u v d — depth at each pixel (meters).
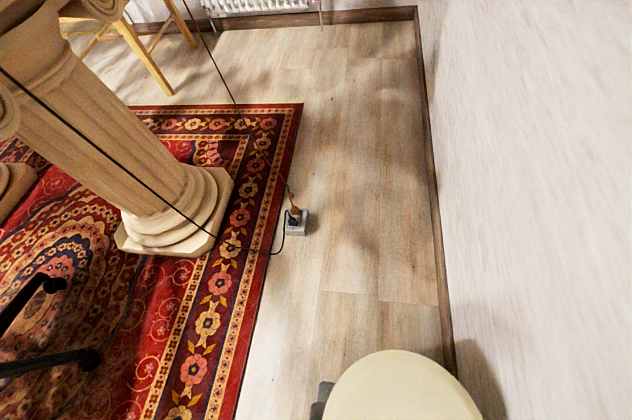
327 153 1.154
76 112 0.589
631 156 0.248
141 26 1.808
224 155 1.203
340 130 1.214
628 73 0.255
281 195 1.062
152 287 0.926
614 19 0.272
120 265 0.982
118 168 0.709
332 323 0.815
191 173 0.989
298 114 1.288
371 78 1.375
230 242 0.982
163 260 0.974
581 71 0.312
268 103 1.352
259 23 1.711
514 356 0.422
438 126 0.953
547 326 0.350
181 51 1.704
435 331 0.776
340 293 0.857
